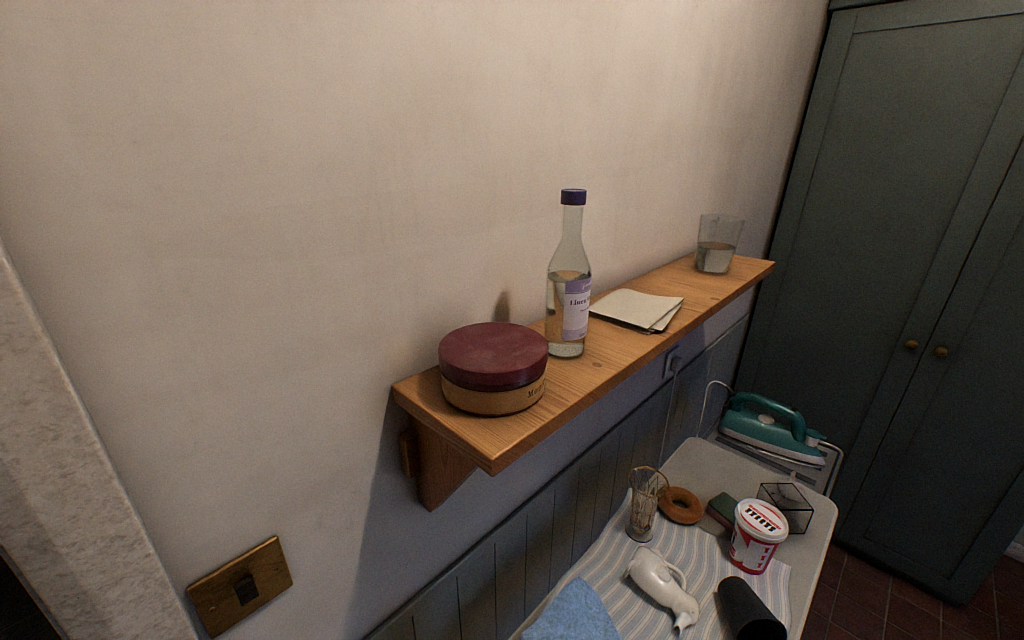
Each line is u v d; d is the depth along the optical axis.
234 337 0.385
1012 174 1.205
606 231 0.795
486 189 0.551
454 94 0.476
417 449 0.571
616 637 0.742
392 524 0.606
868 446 1.651
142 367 0.342
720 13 0.870
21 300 0.269
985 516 1.470
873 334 1.544
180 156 0.321
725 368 1.797
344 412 0.493
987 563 1.497
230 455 0.413
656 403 1.277
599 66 0.643
